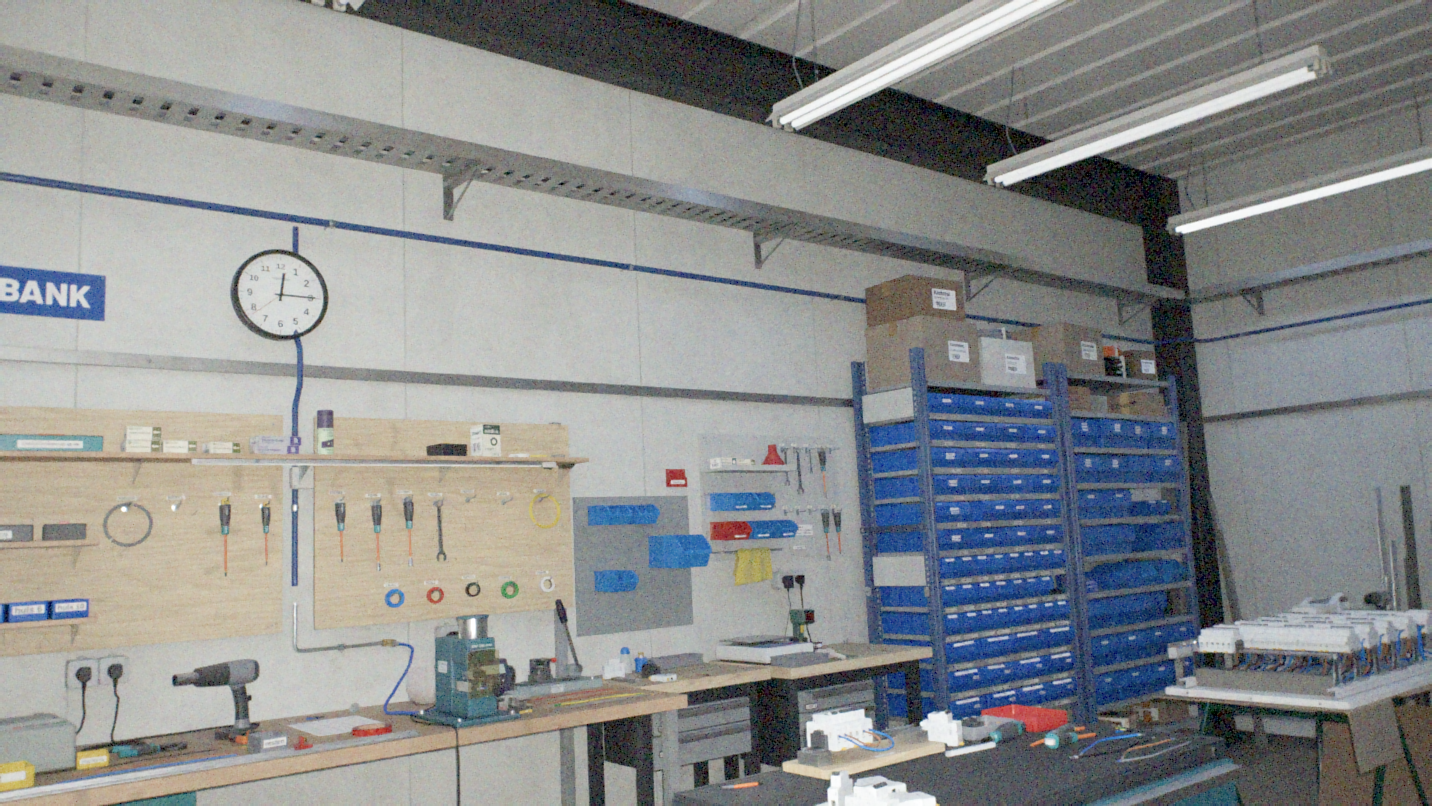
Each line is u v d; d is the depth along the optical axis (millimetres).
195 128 3365
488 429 3771
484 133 4102
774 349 4892
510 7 4133
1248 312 6738
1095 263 6673
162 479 3205
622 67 4434
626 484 4296
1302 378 6468
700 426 4568
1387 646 3609
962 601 4810
